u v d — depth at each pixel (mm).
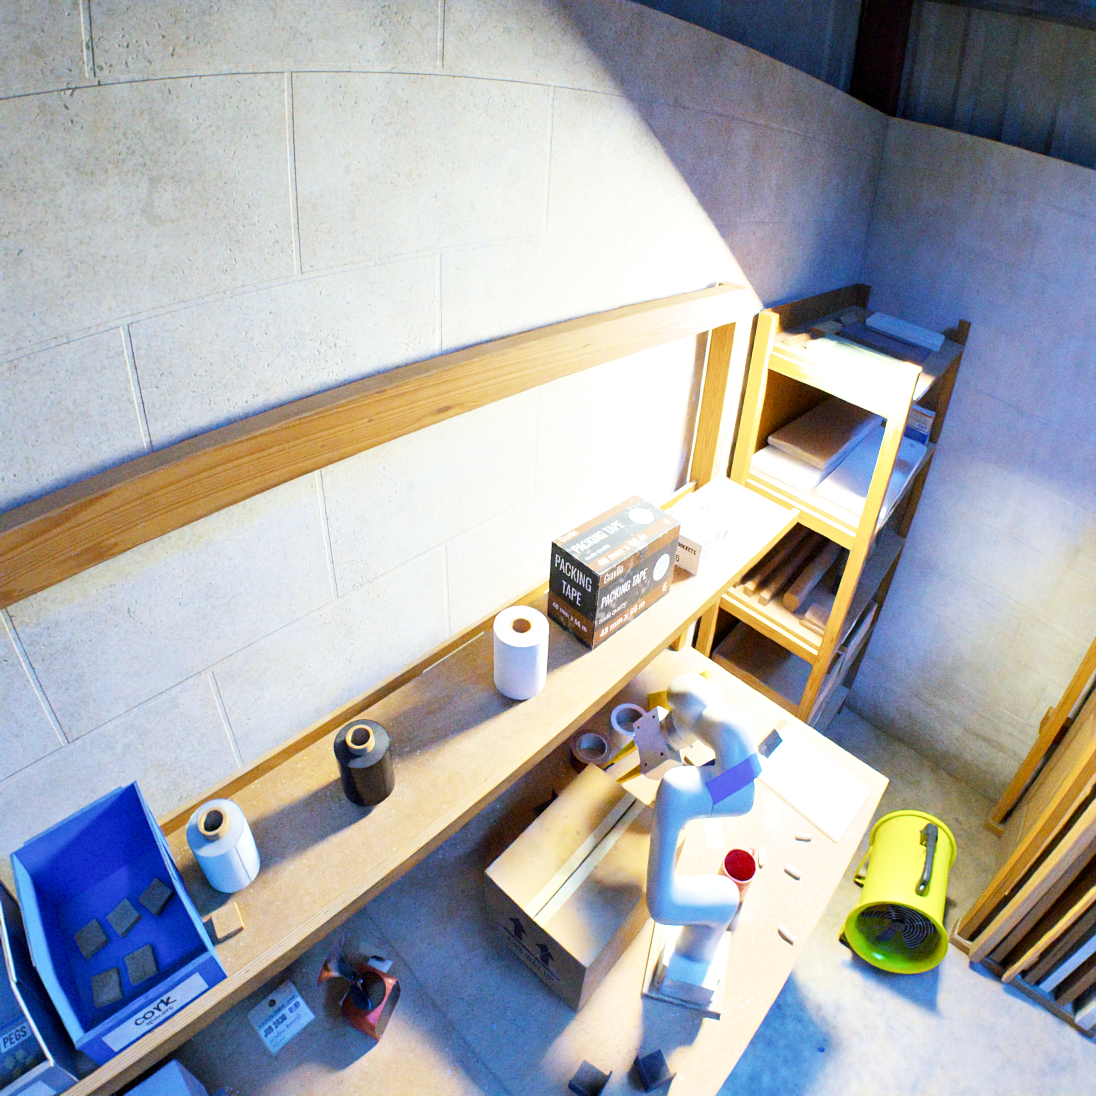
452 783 876
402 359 893
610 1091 967
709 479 1656
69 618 629
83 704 673
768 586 2096
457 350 966
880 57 2049
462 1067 984
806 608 2066
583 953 1003
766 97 1362
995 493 2202
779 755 1624
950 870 2257
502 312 1007
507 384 952
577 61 912
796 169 1607
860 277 2348
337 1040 991
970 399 2174
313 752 889
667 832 976
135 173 530
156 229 569
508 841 1387
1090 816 1482
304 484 840
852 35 1982
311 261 727
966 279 2046
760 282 1671
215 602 789
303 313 746
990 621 2350
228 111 577
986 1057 1639
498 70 815
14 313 485
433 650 1114
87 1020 524
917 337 1966
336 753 789
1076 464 1935
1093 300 1734
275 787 831
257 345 714
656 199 1196
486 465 1113
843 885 2232
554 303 1091
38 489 559
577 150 990
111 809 649
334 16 616
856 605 2094
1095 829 1459
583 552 1086
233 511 767
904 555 2571
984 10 1774
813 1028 1791
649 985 1125
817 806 1492
